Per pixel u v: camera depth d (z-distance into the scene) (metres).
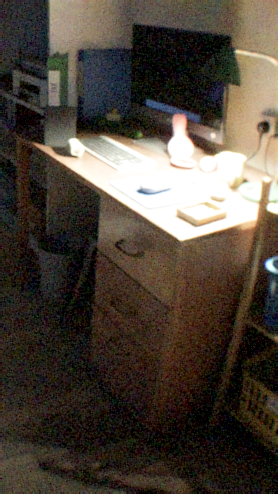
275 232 1.383
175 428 1.483
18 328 2.113
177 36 1.819
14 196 2.953
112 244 1.560
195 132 1.799
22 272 2.418
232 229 1.285
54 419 1.595
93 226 2.003
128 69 2.332
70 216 2.517
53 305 2.273
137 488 1.281
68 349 1.965
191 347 1.382
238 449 1.372
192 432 1.475
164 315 1.325
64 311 2.225
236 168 1.503
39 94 2.446
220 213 1.314
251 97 1.716
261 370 1.573
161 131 2.182
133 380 1.494
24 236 2.370
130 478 1.321
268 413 1.264
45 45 3.201
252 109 1.718
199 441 1.432
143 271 1.410
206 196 1.476
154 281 1.362
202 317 1.360
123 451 1.431
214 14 1.836
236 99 1.790
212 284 1.336
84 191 2.508
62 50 2.281
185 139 1.791
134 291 1.462
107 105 2.335
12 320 2.170
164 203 1.429
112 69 2.299
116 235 1.534
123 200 1.470
